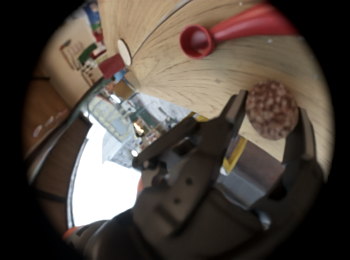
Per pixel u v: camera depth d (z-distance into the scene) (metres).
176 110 2.618
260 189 1.335
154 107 4.626
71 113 0.485
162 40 0.060
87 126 1.152
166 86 0.146
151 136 2.921
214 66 0.055
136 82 0.245
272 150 0.051
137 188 0.344
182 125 0.052
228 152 1.876
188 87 0.105
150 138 2.959
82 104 0.584
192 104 0.129
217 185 2.129
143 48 0.090
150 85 0.198
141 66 0.148
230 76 0.051
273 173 0.759
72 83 0.534
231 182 1.989
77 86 0.654
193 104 0.127
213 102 0.092
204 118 0.331
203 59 0.056
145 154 0.053
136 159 0.053
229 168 0.378
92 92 0.618
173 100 0.169
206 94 0.091
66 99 0.548
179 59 0.074
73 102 0.710
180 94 0.133
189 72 0.082
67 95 0.538
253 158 1.163
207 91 0.086
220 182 2.150
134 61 0.149
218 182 2.168
